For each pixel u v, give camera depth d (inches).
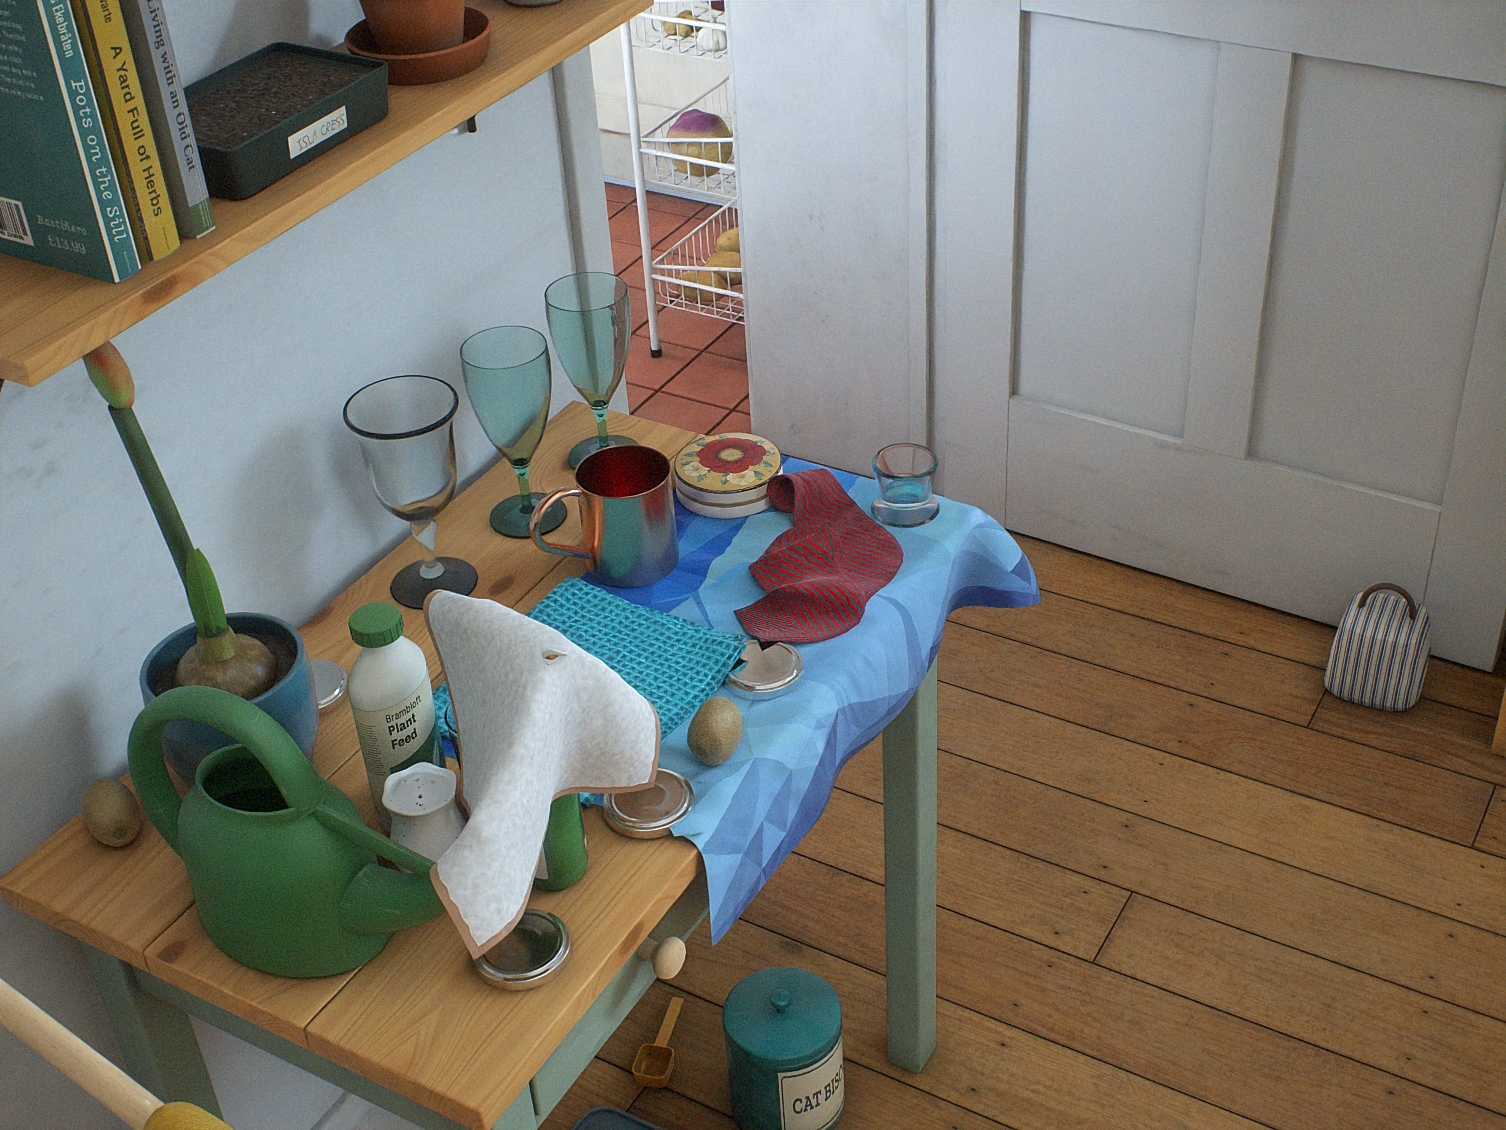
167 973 52.50
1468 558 98.92
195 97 53.42
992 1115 80.90
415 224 65.54
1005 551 68.39
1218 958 87.23
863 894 91.65
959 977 87.14
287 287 60.78
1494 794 94.87
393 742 53.63
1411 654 97.99
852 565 65.12
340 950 50.86
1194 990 85.79
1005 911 90.26
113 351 48.90
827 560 64.29
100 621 57.44
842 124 107.53
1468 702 100.50
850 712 61.77
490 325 70.88
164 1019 59.35
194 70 55.00
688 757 57.67
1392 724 99.44
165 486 51.62
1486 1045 82.48
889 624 62.76
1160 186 97.74
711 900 55.52
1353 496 100.68
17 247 48.42
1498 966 85.98
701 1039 85.02
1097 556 112.69
